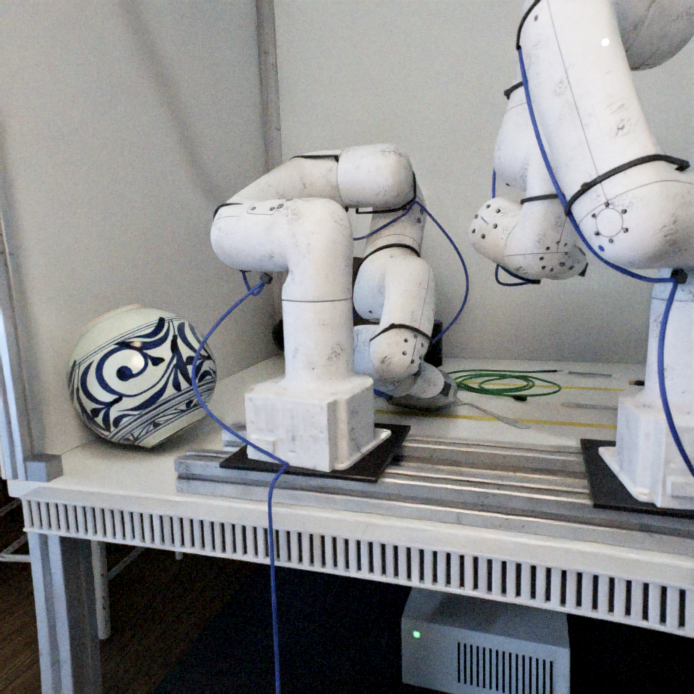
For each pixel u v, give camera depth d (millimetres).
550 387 1117
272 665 1104
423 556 579
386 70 1334
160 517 669
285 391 661
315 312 645
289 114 1421
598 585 532
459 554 565
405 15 1301
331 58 1366
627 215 475
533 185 661
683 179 477
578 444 820
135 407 766
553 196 650
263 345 1446
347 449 639
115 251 938
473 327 1384
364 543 593
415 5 1292
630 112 474
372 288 806
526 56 542
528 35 535
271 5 1374
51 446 831
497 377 1206
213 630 1206
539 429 885
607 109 480
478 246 746
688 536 544
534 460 677
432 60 1301
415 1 1290
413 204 816
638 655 1116
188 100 1118
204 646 1162
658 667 1090
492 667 993
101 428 791
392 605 1263
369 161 778
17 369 736
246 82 1329
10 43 762
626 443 579
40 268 803
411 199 817
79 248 867
